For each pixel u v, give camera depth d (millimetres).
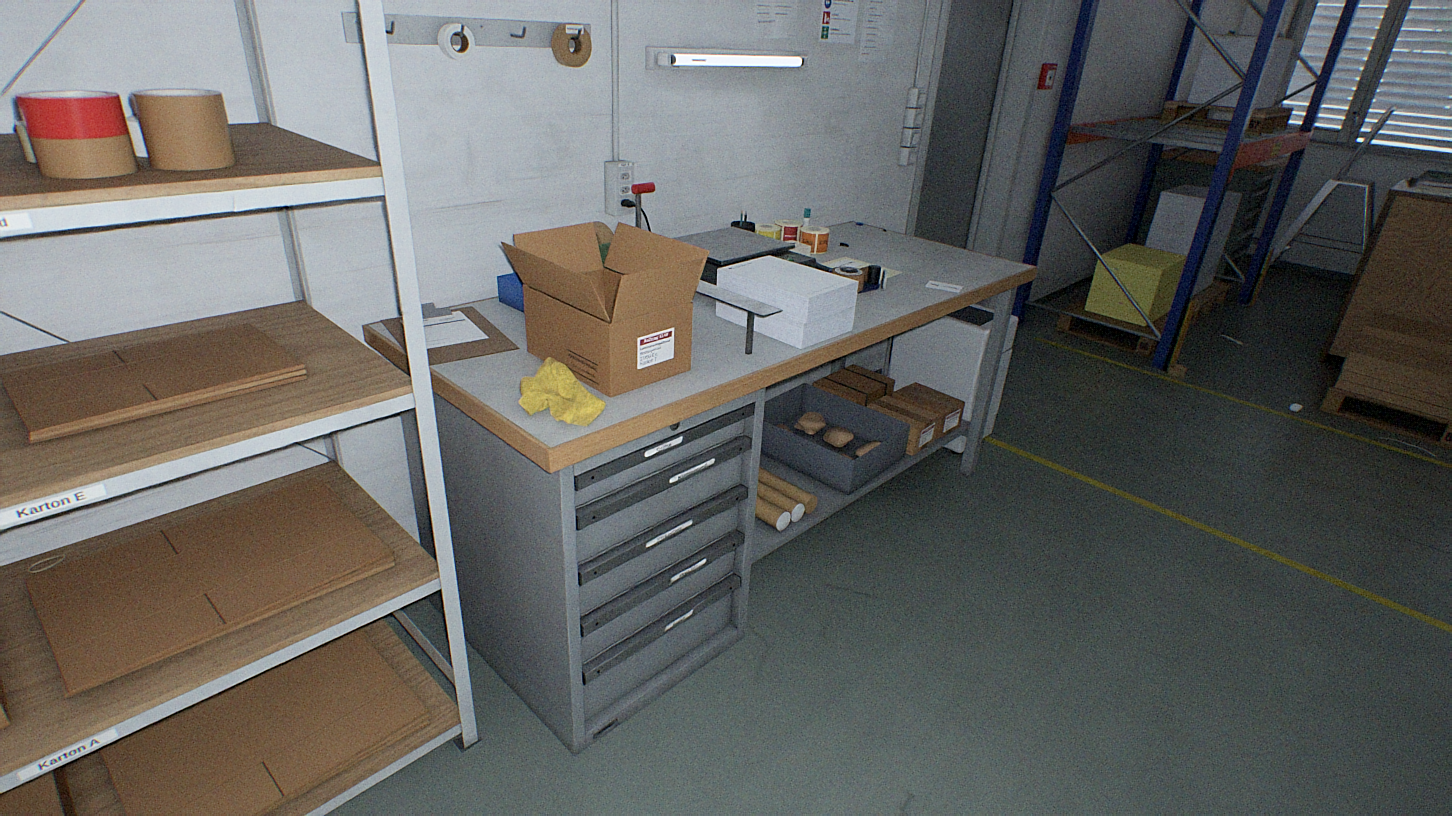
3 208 909
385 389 1349
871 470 2538
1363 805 1779
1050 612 2331
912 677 2065
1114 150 5043
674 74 2282
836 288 1888
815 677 2046
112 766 1559
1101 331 4661
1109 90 4641
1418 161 5570
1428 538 2808
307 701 1733
